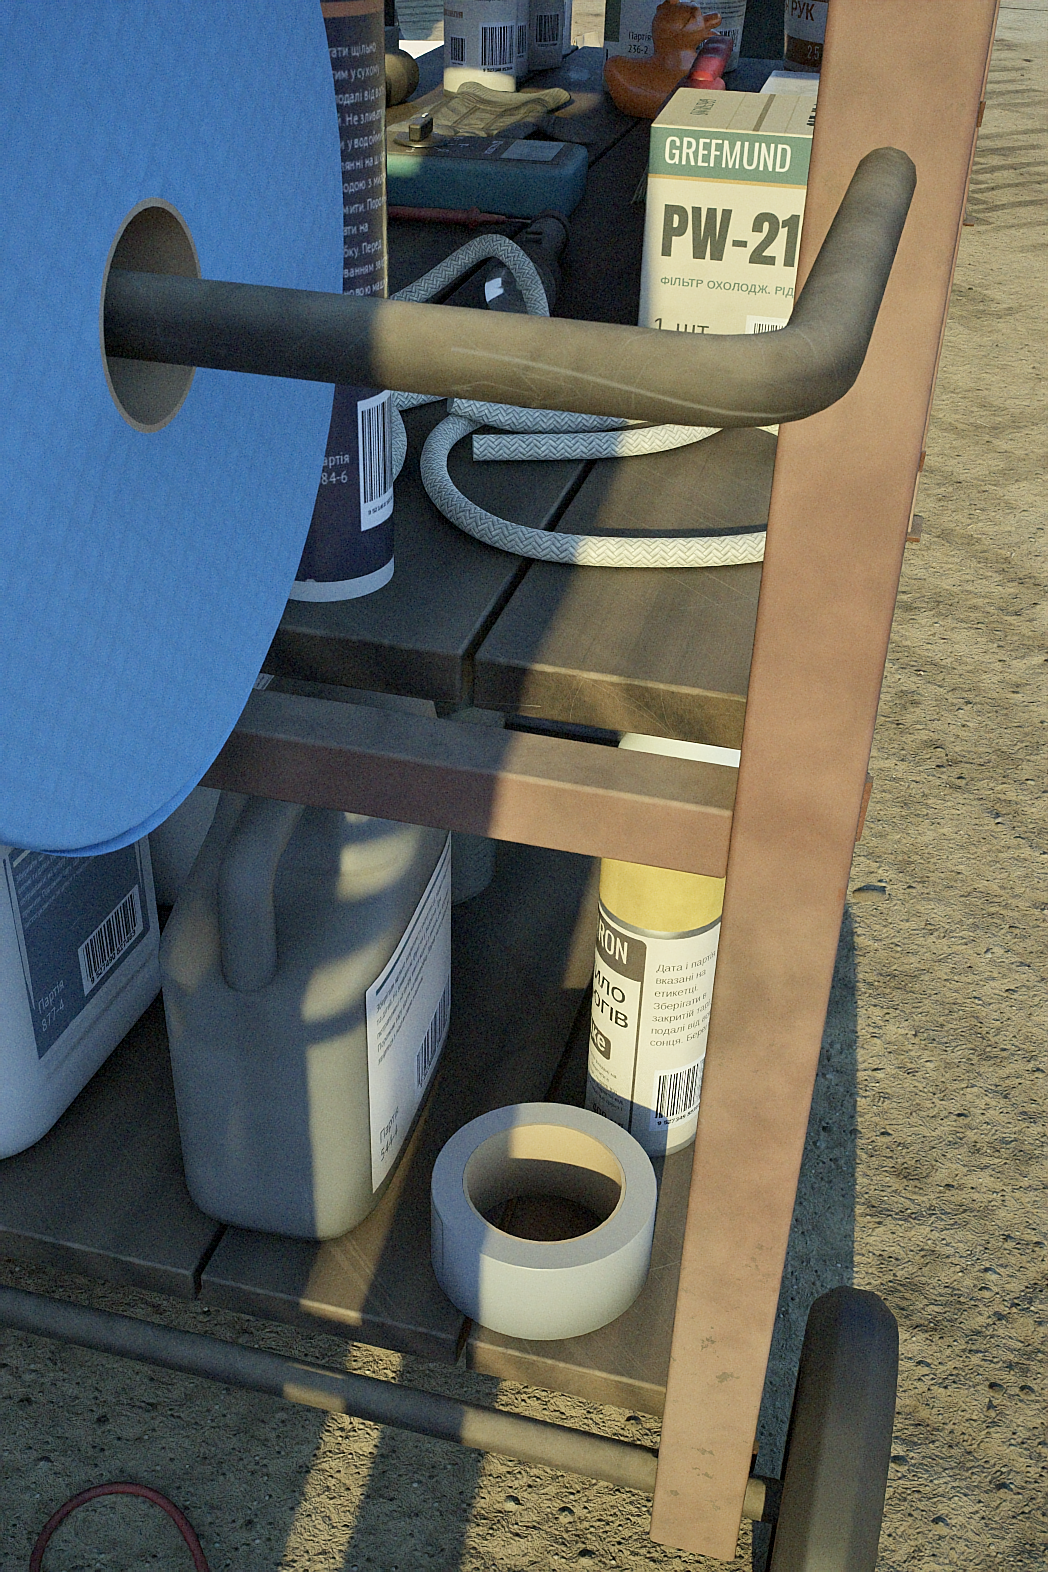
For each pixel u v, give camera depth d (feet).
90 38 0.858
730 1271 2.091
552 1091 3.044
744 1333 2.146
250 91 1.055
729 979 1.841
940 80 1.305
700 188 2.603
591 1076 2.862
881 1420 2.192
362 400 1.857
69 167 0.859
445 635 1.906
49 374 0.873
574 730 4.044
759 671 1.626
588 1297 2.497
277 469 1.204
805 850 1.724
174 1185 2.779
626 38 4.698
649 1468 2.430
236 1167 2.602
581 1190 2.752
